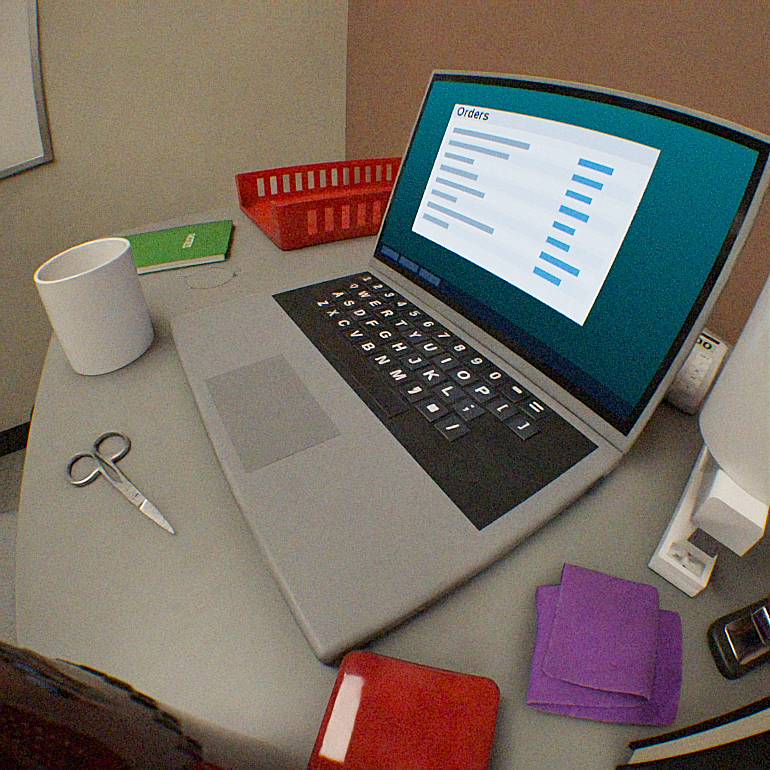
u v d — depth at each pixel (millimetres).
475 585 203
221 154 984
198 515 224
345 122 1097
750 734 71
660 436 292
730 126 170
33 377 1023
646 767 107
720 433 175
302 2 806
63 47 579
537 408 284
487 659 172
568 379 283
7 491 974
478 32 575
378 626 171
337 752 115
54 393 293
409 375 305
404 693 134
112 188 879
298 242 521
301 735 141
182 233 550
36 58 547
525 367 312
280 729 142
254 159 1040
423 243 384
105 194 877
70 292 261
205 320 355
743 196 175
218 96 880
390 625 174
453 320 365
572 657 155
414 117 822
